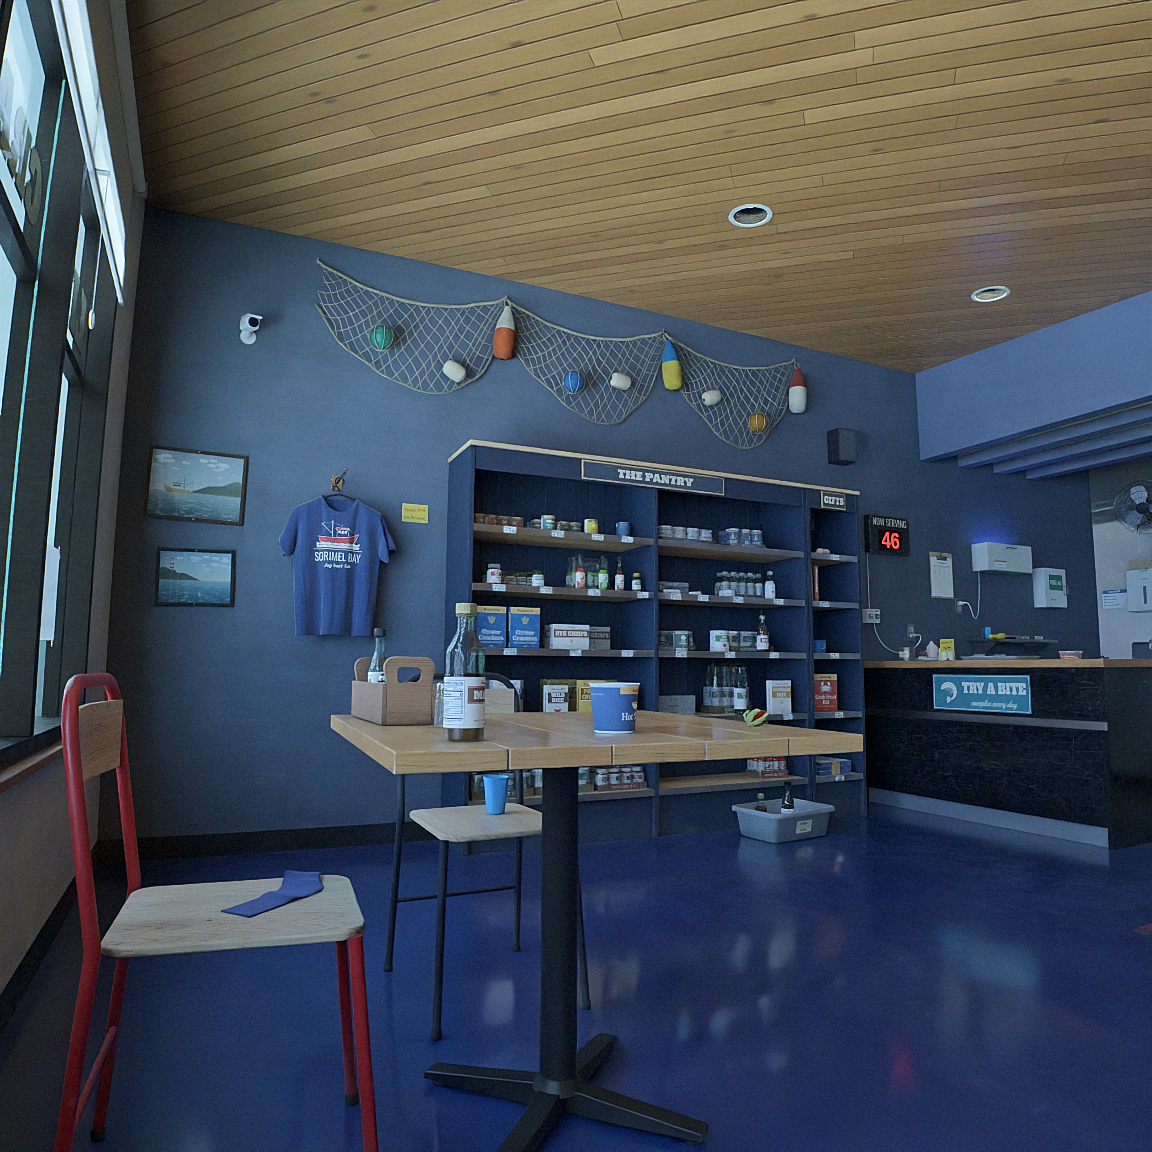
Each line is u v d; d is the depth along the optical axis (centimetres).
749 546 442.1
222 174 328.9
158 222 355.1
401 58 259.6
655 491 410.5
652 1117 137.7
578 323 444.3
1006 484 589.8
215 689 347.5
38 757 185.6
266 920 120.5
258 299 371.3
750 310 460.2
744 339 494.1
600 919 263.2
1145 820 364.9
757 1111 146.0
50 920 223.4
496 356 414.9
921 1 227.4
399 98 280.3
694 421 471.5
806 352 515.4
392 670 147.2
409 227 373.6
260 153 314.0
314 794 360.8
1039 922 254.0
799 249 385.3
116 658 331.9
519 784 232.7
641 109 284.2
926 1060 164.2
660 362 463.2
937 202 337.5
